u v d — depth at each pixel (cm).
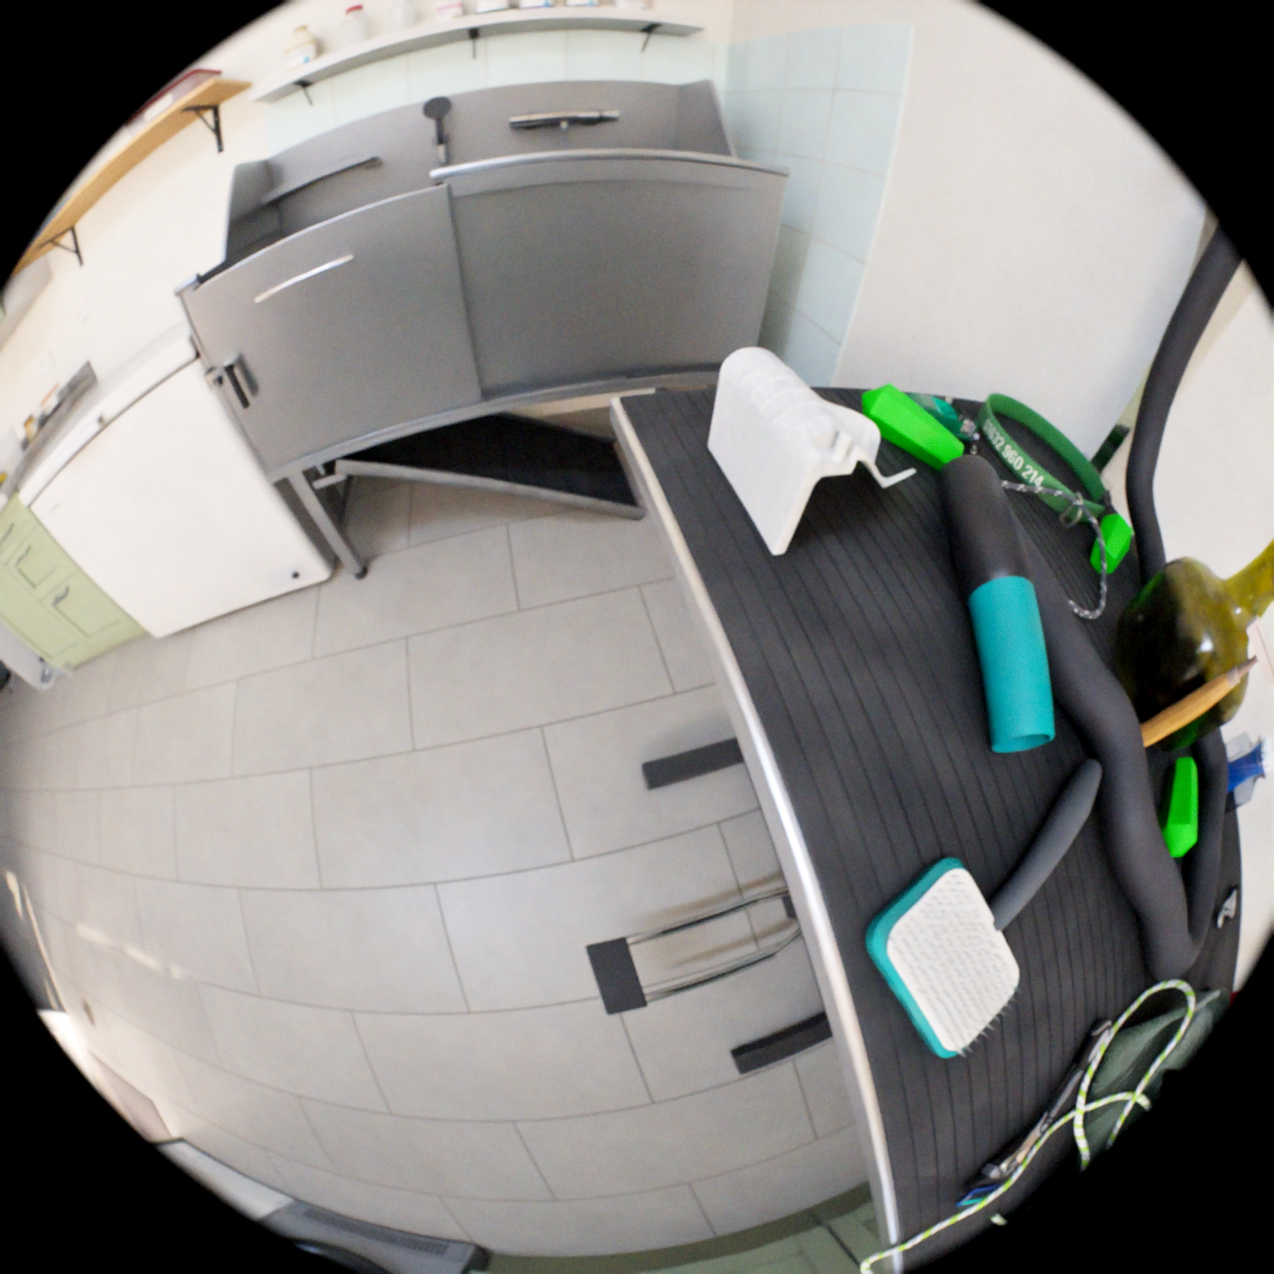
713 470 25.8
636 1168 42.5
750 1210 31.0
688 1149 45.8
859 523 24.2
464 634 107.8
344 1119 39.6
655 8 30.1
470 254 54.2
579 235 56.4
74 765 69.3
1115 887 11.9
